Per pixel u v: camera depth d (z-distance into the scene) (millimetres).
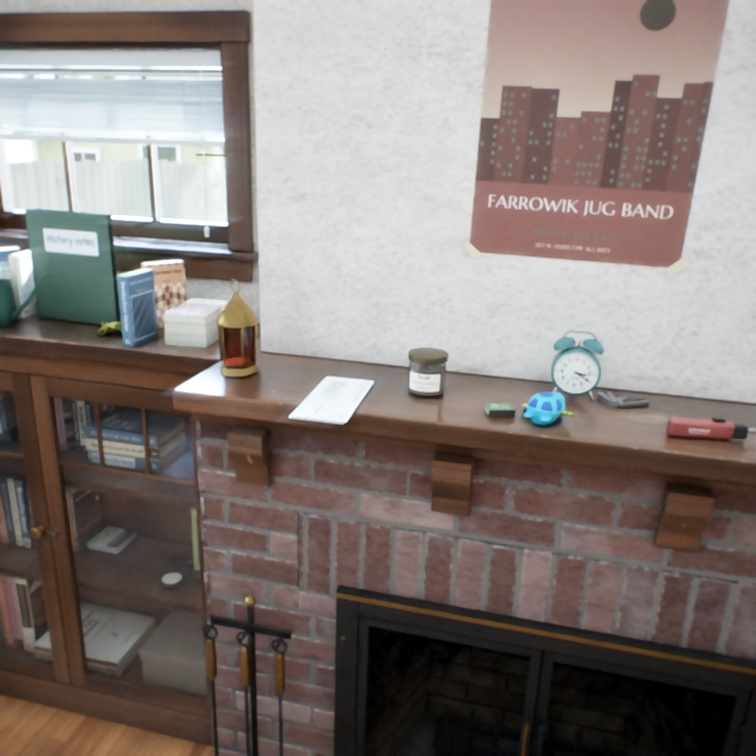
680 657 1383
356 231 1544
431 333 1574
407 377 1544
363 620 1554
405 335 1591
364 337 1617
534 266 1473
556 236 1442
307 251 1587
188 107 1863
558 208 1424
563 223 1431
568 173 1399
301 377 1520
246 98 1765
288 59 1467
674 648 1396
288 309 1642
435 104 1422
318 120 1490
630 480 1329
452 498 1405
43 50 1891
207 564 1644
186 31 1745
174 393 1419
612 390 1505
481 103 1400
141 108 1903
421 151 1458
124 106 1904
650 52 1300
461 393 1455
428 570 1496
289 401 1377
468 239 1490
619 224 1405
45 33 1838
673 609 1383
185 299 1900
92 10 1812
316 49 1447
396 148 1468
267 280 1633
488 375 1572
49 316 1922
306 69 1464
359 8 1402
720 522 1311
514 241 1466
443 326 1562
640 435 1269
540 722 1512
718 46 1271
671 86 1309
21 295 1912
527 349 1531
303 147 1516
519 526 1416
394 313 1581
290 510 1542
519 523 1414
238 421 1489
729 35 1263
